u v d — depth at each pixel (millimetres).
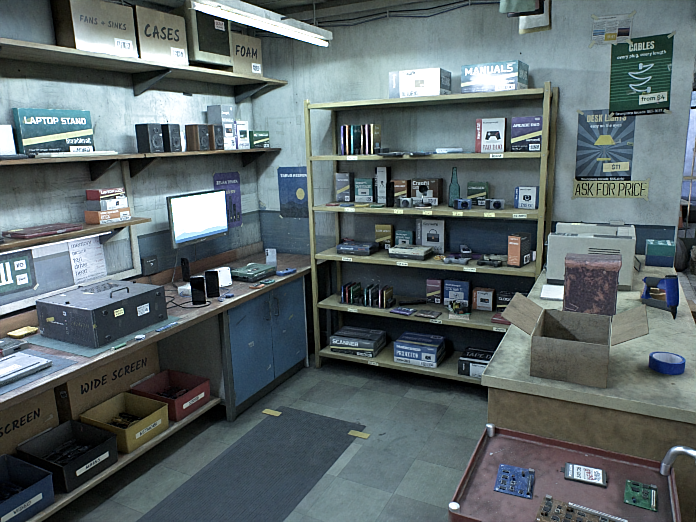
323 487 2550
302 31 3013
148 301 2630
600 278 2018
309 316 4342
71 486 2338
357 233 3978
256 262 4018
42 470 2273
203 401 3073
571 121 3158
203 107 3699
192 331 3191
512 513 1237
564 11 3058
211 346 3144
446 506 2392
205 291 3267
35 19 2372
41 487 2209
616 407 1458
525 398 1582
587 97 3094
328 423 3119
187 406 2955
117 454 2551
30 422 2530
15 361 2207
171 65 2944
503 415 1626
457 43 3366
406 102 3199
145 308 2616
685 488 1428
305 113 3507
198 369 3235
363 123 3774
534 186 3187
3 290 2567
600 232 2727
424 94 3169
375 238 3813
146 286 2718
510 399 1605
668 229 3043
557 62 3128
